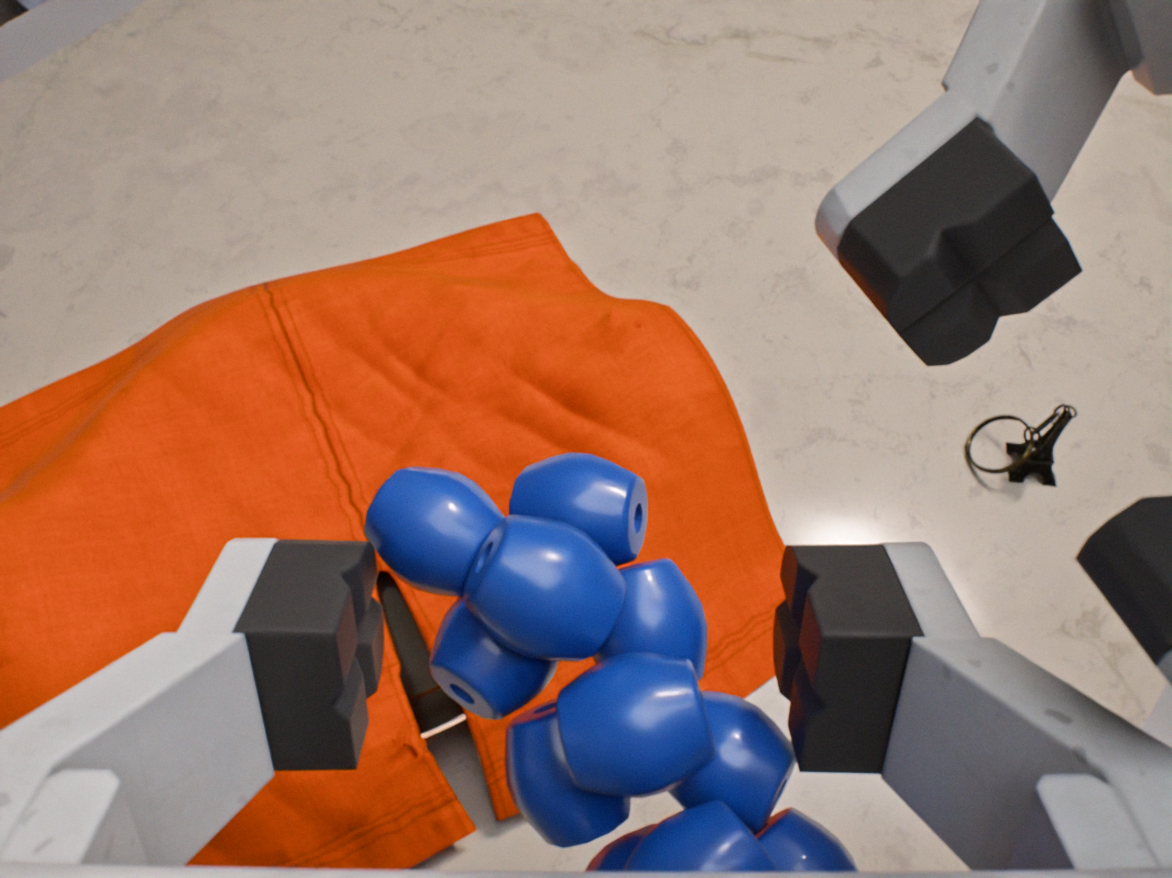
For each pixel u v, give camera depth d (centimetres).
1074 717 7.6
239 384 47.2
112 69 66.1
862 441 49.4
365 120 62.8
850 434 49.6
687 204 58.5
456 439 47.1
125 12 69.6
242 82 65.1
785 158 60.5
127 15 69.4
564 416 45.1
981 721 8.1
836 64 65.4
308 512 46.0
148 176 60.3
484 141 61.6
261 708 9.1
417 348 48.3
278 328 48.2
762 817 9.6
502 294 49.1
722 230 57.3
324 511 46.1
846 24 67.8
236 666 8.6
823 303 54.2
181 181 60.0
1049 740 7.5
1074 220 57.5
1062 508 47.2
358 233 57.5
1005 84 8.8
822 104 63.2
